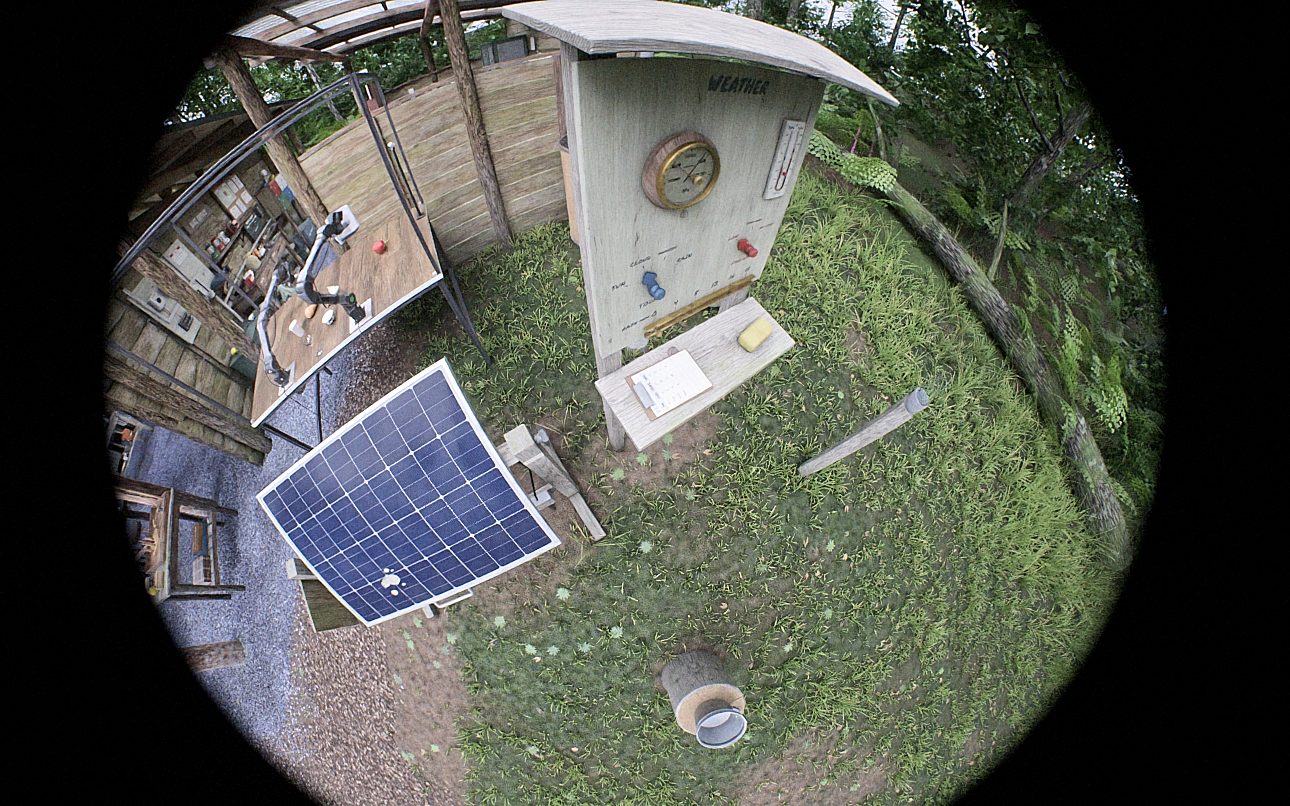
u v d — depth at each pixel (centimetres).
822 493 164.5
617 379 100.9
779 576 140.7
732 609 134.8
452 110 134.9
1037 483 126.0
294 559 55.3
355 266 136.8
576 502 157.2
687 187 51.7
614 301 72.0
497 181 200.8
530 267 244.1
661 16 20.2
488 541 86.0
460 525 82.2
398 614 72.8
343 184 121.4
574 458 175.2
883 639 111.0
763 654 117.7
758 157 56.4
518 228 252.6
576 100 31.1
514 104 157.5
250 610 80.2
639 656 122.0
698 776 75.9
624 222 54.6
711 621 131.9
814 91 44.0
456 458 80.8
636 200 51.7
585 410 188.8
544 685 109.3
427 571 78.2
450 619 123.1
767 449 178.2
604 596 139.2
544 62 138.9
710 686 83.0
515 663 114.7
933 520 146.8
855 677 99.8
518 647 120.2
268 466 146.6
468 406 80.6
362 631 105.0
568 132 40.0
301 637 86.6
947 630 101.4
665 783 73.9
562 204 258.4
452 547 81.5
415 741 71.2
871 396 195.8
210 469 126.1
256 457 137.6
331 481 64.1
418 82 269.3
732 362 104.7
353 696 76.5
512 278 238.5
